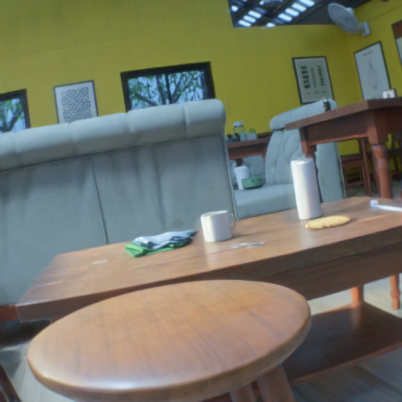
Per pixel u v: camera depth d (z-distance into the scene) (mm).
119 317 530
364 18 5729
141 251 1003
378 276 869
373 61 5776
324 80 6173
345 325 1121
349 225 912
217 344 398
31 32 5175
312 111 2652
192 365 361
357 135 1574
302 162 1079
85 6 5337
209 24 5755
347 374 1127
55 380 373
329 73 6189
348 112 1502
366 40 5832
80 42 5344
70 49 5315
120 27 5464
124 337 457
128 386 346
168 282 734
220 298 545
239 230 1115
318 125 1854
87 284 778
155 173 1895
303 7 6593
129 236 1876
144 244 1010
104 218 1849
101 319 530
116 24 5449
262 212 2471
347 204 1229
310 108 2683
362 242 796
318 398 1037
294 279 834
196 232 1162
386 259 871
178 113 1842
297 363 963
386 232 805
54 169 1793
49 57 5252
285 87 6045
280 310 459
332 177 2573
